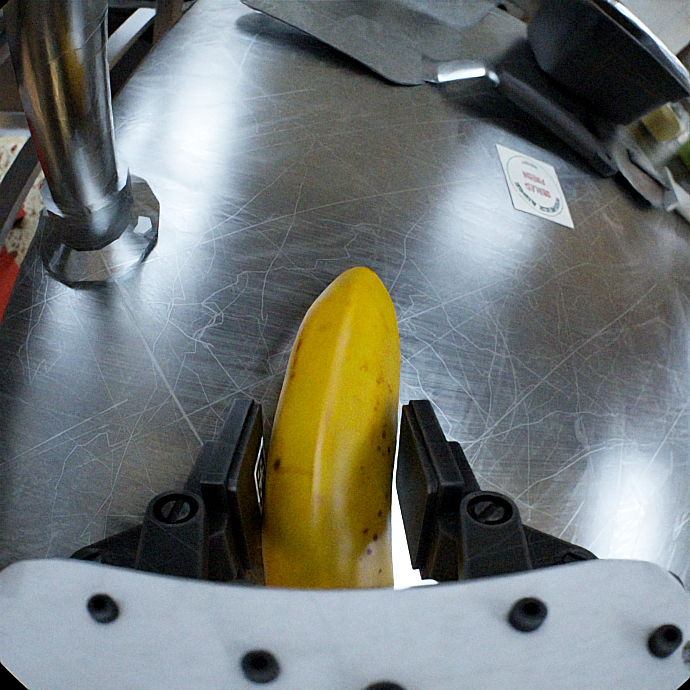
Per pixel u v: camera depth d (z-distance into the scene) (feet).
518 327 0.613
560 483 0.555
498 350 0.585
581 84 0.953
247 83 0.595
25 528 0.312
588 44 0.806
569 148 0.879
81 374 0.390
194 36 0.598
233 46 0.617
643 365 0.716
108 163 0.331
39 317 0.388
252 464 0.322
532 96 0.750
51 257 0.395
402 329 0.541
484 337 0.584
